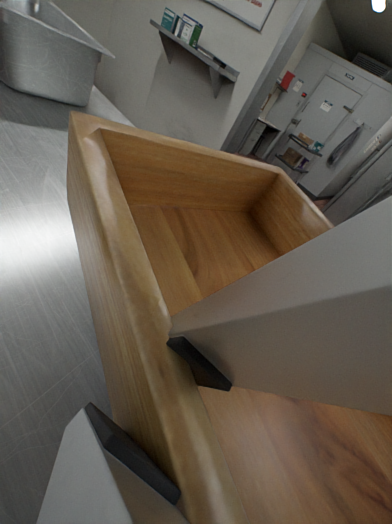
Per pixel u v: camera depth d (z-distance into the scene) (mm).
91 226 78
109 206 70
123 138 104
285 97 5235
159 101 2320
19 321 149
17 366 133
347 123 4625
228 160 142
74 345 154
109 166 83
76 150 88
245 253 160
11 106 318
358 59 4842
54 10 447
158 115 2373
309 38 4607
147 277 60
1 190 213
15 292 159
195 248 139
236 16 1648
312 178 5263
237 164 148
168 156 122
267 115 5577
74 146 91
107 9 2429
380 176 2725
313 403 108
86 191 79
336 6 4113
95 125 96
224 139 1952
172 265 122
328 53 4563
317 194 5273
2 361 131
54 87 373
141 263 62
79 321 166
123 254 61
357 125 4532
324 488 87
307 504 81
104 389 145
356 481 94
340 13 4239
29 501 103
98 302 81
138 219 133
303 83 4950
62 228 216
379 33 4032
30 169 250
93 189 72
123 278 57
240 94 1775
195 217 160
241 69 1727
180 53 2034
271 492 78
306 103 4998
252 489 76
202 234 151
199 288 121
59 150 301
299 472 86
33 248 188
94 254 78
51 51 338
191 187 148
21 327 147
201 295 118
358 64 4860
